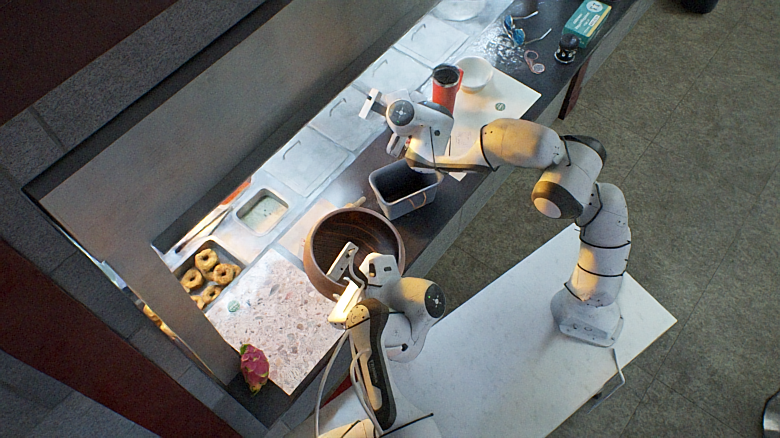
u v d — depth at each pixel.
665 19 3.806
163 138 0.930
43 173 0.829
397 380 1.775
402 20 1.346
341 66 1.258
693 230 3.033
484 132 1.428
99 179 0.871
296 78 1.126
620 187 3.172
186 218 1.092
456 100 2.148
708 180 3.184
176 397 1.439
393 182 1.890
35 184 0.820
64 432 1.199
